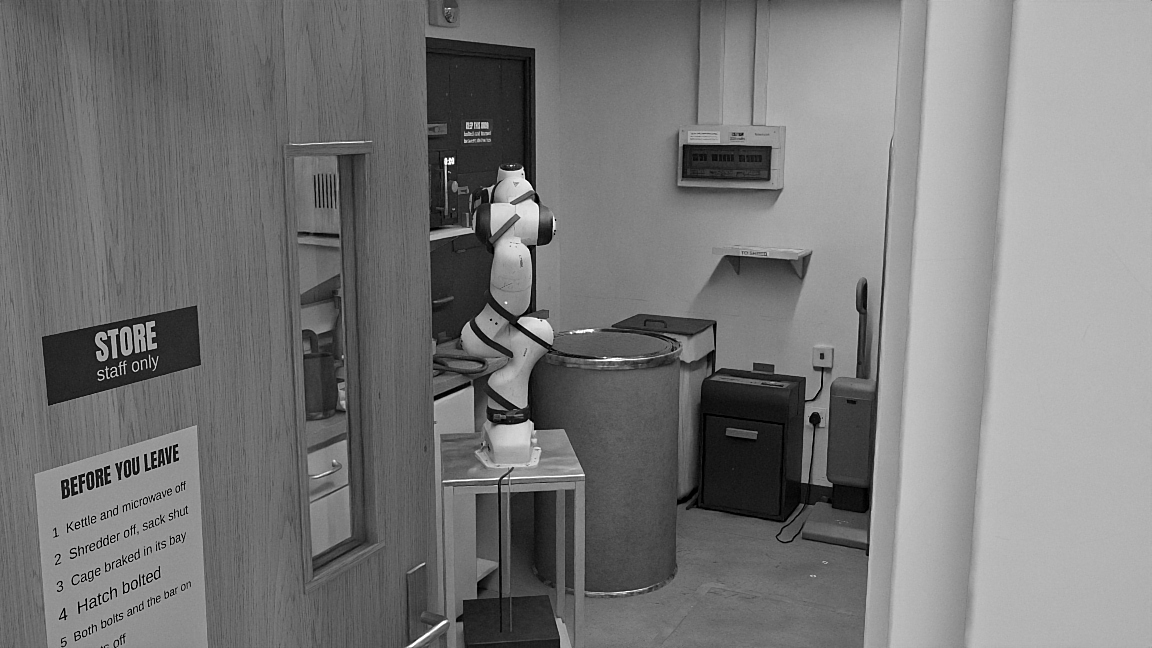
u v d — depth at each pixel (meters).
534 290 5.136
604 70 5.078
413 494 1.662
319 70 1.388
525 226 2.838
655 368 3.928
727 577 4.210
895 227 0.347
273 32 1.309
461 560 3.762
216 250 1.259
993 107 0.303
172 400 1.221
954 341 0.318
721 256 4.978
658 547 4.083
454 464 2.973
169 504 1.230
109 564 1.163
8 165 1.019
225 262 1.274
